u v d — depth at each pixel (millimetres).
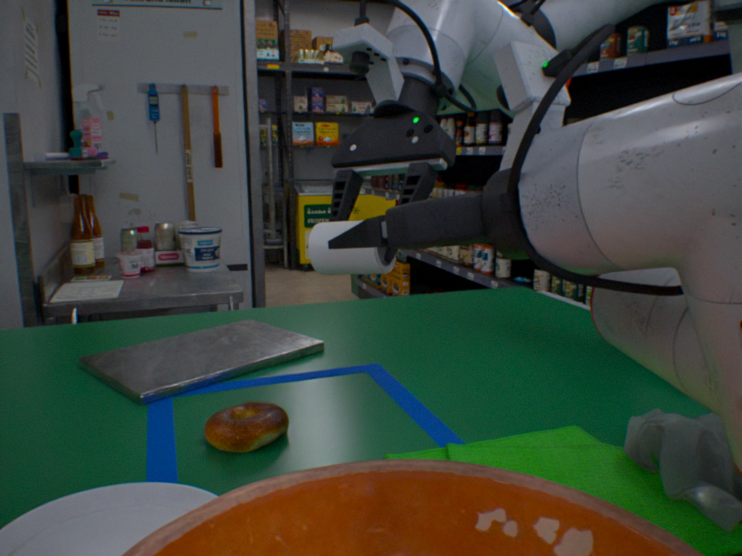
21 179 1359
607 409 813
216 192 2191
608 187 268
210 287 1618
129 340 1111
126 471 653
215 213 2204
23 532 482
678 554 309
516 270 3360
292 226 6359
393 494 395
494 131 3140
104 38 1977
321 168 6946
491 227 343
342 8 6674
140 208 2119
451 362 992
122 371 907
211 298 1562
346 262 486
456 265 3509
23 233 1382
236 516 357
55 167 1402
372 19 6804
